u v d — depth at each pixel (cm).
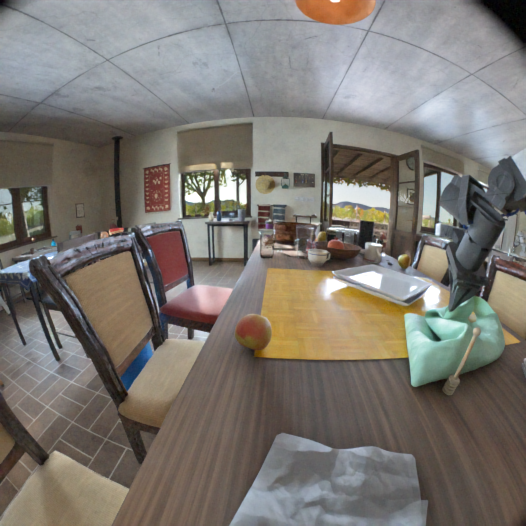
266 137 328.1
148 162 370.0
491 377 19.3
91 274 51.3
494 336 24.1
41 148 219.0
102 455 68.9
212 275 335.5
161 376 65.1
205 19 84.6
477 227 19.5
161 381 62.9
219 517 11.4
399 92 154.1
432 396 20.8
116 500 25.7
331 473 14.6
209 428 20.9
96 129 268.7
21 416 71.2
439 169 287.7
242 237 400.6
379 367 28.7
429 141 260.3
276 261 94.3
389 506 9.6
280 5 67.7
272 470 15.4
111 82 151.1
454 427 14.9
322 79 175.2
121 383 54.5
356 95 195.2
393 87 148.7
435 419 17.2
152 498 12.3
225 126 328.0
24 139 178.6
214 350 35.2
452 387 19.5
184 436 19.6
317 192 350.8
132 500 11.7
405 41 68.4
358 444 17.4
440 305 47.5
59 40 53.7
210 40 114.5
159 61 136.6
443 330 28.1
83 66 103.6
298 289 61.4
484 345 21.2
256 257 102.0
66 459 31.3
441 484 9.5
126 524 9.3
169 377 65.1
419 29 46.4
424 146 268.3
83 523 18.0
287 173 345.4
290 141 324.6
